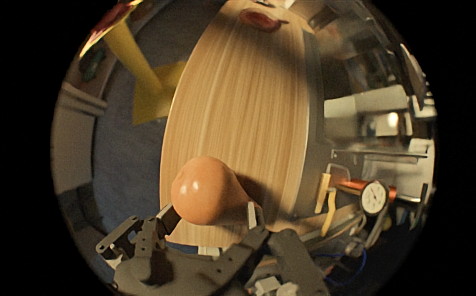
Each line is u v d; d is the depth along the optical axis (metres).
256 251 0.052
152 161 0.761
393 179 0.378
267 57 0.162
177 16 0.663
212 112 0.142
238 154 0.154
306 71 0.184
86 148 0.389
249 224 0.077
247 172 0.158
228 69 0.145
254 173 0.161
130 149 0.693
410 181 0.208
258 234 0.065
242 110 0.153
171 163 0.130
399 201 0.380
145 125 0.731
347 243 0.183
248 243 0.058
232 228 0.155
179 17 0.676
